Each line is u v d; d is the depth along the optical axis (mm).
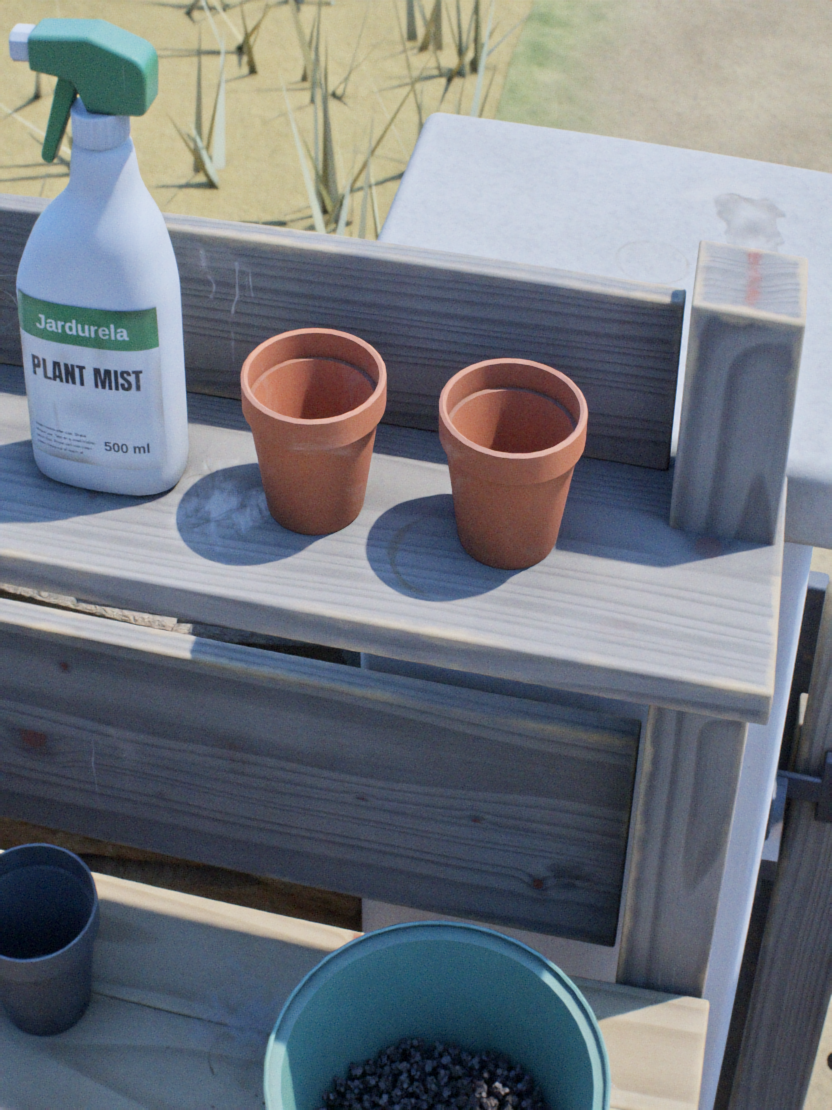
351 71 4255
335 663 1463
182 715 1364
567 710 1299
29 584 1093
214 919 1368
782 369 1037
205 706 1353
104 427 1093
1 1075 1256
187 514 1114
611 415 1140
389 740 1329
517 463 1024
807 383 1251
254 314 1160
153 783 1411
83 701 1381
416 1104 1227
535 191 1433
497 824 1350
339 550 1092
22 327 1076
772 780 1369
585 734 1285
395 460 1156
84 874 1284
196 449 1161
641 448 1148
